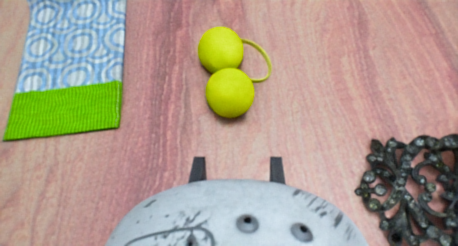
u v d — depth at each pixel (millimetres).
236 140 198
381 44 218
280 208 76
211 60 197
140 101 215
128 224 82
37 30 243
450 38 216
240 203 76
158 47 233
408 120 194
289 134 197
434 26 221
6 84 229
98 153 201
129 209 185
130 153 200
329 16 232
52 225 185
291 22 232
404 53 214
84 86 218
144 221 79
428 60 210
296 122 199
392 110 198
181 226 72
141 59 229
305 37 226
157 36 237
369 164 185
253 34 231
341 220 81
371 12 230
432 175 180
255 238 68
